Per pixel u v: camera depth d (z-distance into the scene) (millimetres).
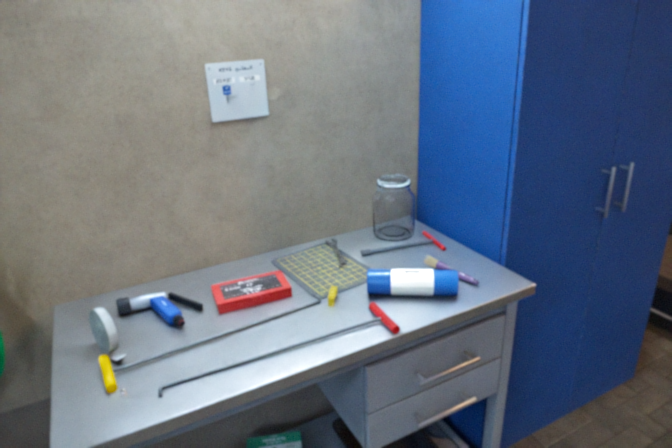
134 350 1147
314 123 1553
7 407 1390
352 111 1602
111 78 1247
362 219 1763
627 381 2248
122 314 1284
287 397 1871
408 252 1567
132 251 1416
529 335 1680
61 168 1260
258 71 1413
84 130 1257
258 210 1561
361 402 1263
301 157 1571
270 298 1320
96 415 955
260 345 1147
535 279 1592
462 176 1577
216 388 1016
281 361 1090
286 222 1622
